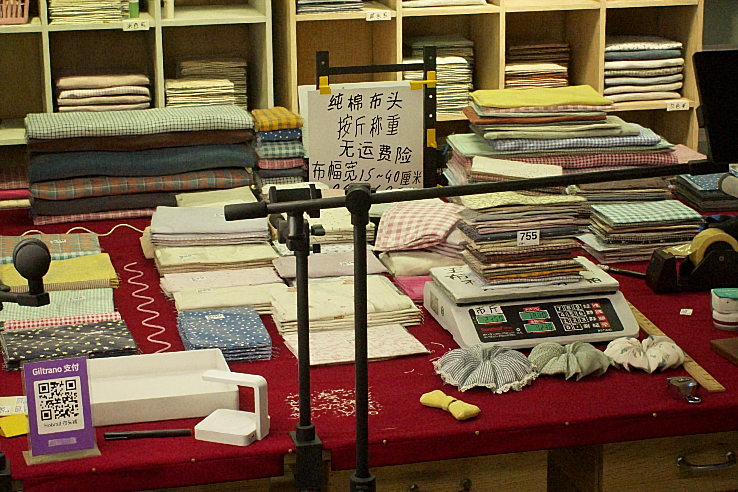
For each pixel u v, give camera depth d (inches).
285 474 179.72
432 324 132.47
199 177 166.23
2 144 205.10
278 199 96.93
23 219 165.86
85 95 208.07
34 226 163.17
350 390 118.24
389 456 109.94
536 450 112.36
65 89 208.90
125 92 209.24
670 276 139.36
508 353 120.18
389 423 112.07
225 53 222.00
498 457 115.79
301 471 108.23
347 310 130.27
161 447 108.38
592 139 161.90
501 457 115.84
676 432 114.49
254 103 221.74
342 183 169.03
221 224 150.10
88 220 164.67
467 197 128.91
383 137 168.78
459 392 117.64
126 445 108.77
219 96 210.16
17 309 133.71
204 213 153.53
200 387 118.66
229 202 159.43
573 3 217.99
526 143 161.12
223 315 130.00
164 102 208.38
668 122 233.78
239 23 221.40
